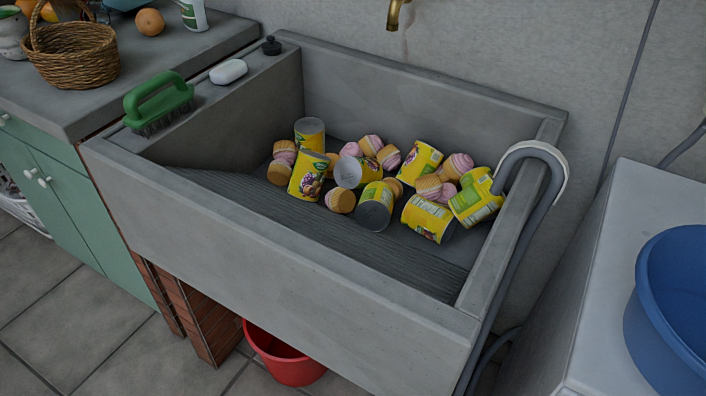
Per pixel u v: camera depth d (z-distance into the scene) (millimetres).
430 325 537
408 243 954
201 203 676
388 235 969
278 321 776
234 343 1417
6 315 1495
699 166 839
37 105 863
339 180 1001
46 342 1429
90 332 1461
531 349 907
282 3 1117
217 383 1351
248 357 1419
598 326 571
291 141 1111
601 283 621
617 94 839
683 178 794
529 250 1192
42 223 1674
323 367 1319
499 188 831
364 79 1052
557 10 805
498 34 887
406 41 1003
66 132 824
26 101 873
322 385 1357
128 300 1555
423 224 924
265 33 1208
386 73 1009
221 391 1334
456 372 569
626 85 779
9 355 1392
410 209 938
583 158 953
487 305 559
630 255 659
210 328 1253
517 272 1266
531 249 1186
